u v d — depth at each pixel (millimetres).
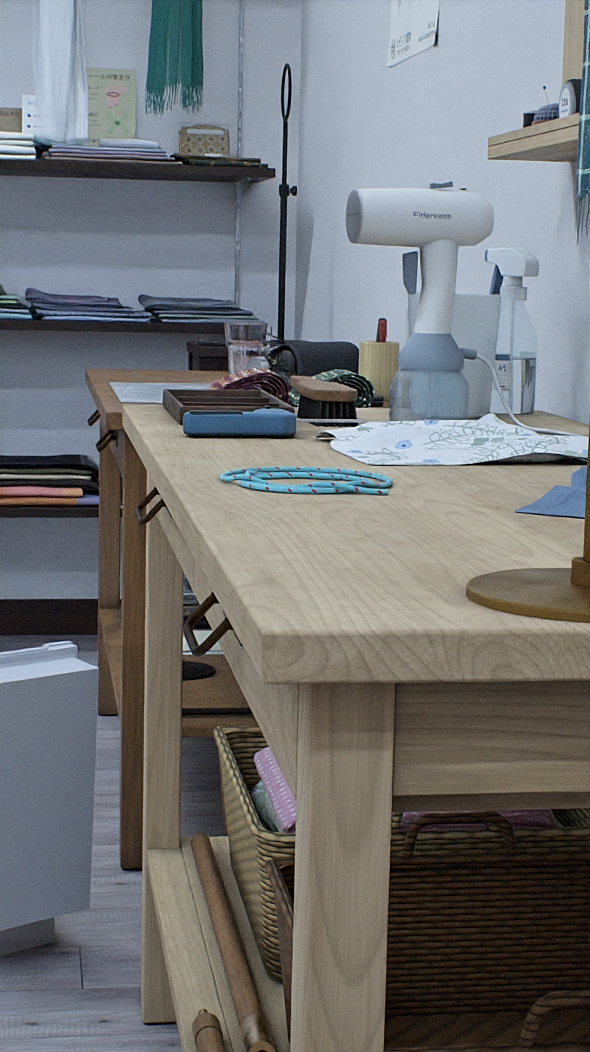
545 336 2388
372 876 941
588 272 2204
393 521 1274
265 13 4544
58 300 4318
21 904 2427
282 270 4004
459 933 1751
